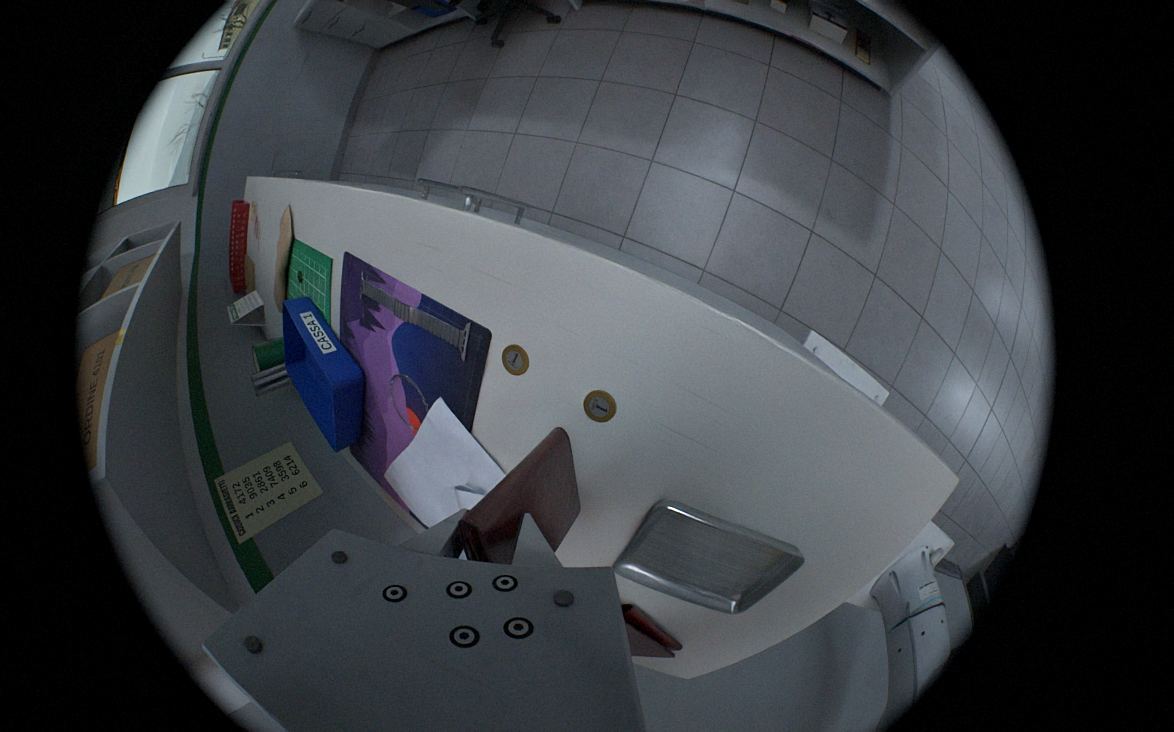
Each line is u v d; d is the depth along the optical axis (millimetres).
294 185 350
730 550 186
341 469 440
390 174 1405
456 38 986
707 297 515
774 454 161
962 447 461
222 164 716
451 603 67
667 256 970
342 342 339
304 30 537
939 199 371
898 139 400
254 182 537
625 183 953
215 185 747
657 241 969
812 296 784
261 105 719
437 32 1007
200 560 103
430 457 305
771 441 160
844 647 250
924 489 101
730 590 194
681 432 185
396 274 260
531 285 203
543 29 831
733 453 173
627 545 207
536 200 1106
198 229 765
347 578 65
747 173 768
